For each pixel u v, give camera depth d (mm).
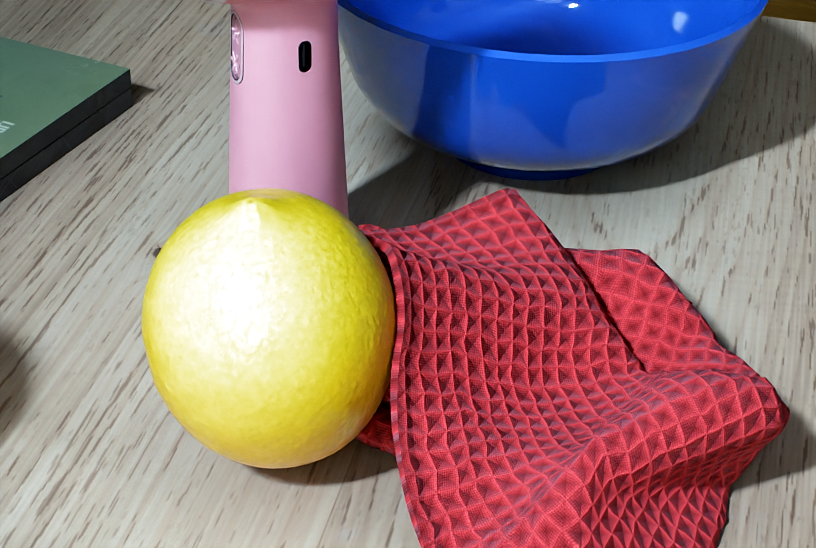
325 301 351
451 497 360
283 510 385
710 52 468
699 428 359
